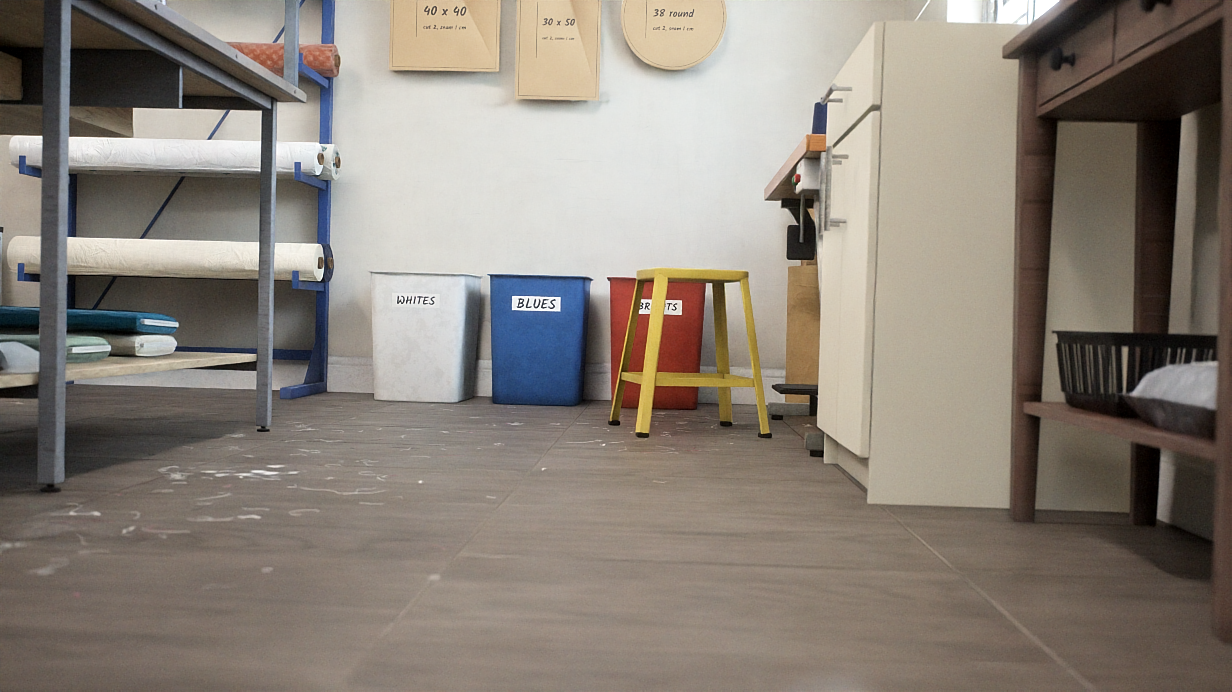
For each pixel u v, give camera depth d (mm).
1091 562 1685
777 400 4654
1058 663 1172
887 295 2163
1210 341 1680
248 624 1233
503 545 1689
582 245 4680
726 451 2973
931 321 2162
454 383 4296
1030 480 2018
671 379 3290
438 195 4695
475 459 2670
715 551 1688
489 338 4703
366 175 4702
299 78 4701
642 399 3271
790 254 3455
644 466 2628
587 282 4391
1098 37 1702
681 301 4249
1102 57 1684
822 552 1703
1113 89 1741
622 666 1121
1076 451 2159
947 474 2169
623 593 1417
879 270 2163
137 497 2017
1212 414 1376
